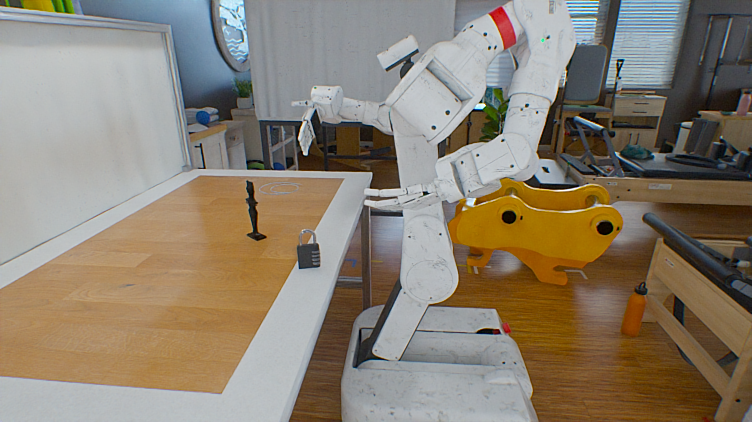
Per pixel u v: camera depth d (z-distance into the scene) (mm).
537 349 1861
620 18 5102
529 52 765
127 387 655
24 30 1085
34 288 931
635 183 2828
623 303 2199
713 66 5107
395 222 3276
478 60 752
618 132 5213
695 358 1611
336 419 1506
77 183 1280
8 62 1042
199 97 3131
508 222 2249
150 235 1208
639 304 1868
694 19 4944
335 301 2231
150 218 1334
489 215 2341
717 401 1566
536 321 2057
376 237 3009
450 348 1374
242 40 3821
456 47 745
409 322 1211
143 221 1310
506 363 1251
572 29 732
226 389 652
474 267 2581
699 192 2801
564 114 5049
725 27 4936
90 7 2071
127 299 890
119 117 1456
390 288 2354
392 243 2913
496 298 2253
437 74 794
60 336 771
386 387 1160
